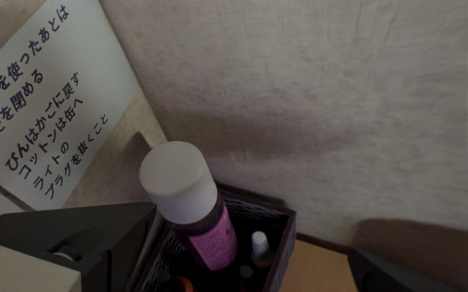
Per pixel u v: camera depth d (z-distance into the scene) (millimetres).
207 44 196
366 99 166
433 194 200
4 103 171
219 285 326
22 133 183
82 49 207
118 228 81
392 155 188
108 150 253
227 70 205
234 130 254
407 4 126
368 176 214
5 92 170
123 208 101
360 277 87
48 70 189
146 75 253
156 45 220
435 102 152
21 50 172
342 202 256
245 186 321
